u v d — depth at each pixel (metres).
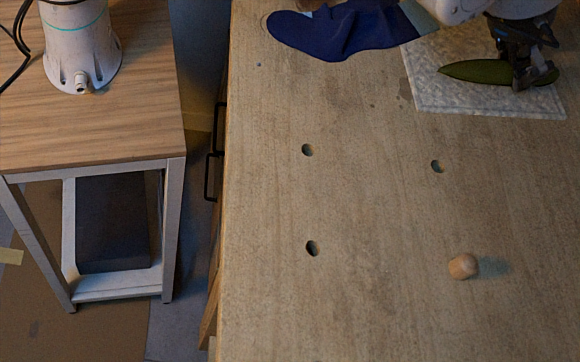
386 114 0.695
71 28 0.699
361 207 0.628
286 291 0.581
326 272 0.590
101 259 1.287
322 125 0.690
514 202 0.623
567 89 0.703
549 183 0.634
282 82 0.729
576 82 0.708
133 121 0.768
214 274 1.116
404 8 0.780
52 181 1.693
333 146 0.673
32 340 1.440
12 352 1.427
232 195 0.644
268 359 0.546
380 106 0.702
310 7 0.800
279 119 0.698
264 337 0.557
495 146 0.663
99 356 1.411
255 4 0.809
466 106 0.690
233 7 0.809
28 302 1.495
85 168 0.758
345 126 0.688
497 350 0.540
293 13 0.789
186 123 1.747
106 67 0.792
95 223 1.337
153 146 0.745
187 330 1.440
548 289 0.570
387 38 0.750
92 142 0.753
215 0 1.282
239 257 0.603
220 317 0.571
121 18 0.876
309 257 0.600
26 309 1.485
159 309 1.472
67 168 0.754
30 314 1.477
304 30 0.771
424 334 0.551
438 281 0.579
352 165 0.658
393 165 0.655
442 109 0.689
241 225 0.623
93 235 1.321
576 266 0.581
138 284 1.355
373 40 0.757
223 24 1.346
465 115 0.689
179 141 0.747
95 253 1.296
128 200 1.366
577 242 0.595
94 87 0.794
